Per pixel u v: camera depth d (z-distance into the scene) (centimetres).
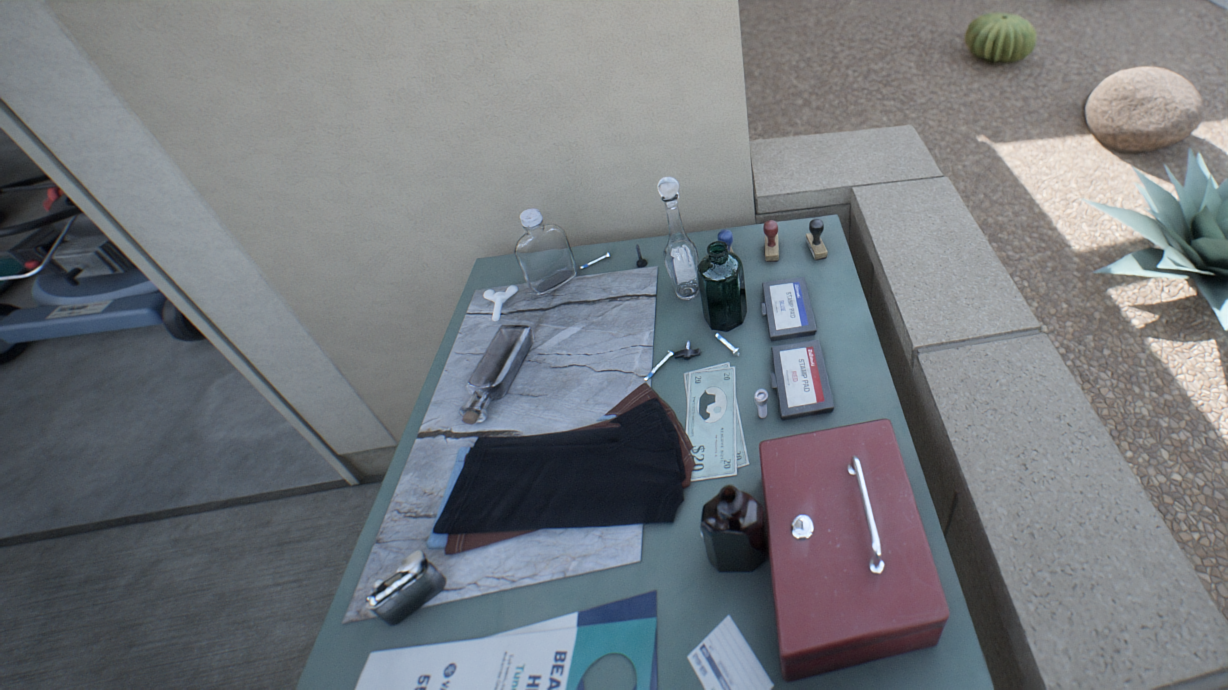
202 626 114.8
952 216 107.2
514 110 92.0
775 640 57.5
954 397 76.5
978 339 84.8
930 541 65.0
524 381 80.9
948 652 56.9
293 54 80.9
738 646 57.1
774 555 56.5
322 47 81.1
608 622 58.5
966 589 71.8
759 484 69.9
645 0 86.0
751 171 108.0
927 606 53.2
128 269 172.0
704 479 70.4
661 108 96.9
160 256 94.2
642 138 99.5
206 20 76.5
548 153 97.6
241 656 111.1
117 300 164.3
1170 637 55.7
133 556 124.7
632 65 91.5
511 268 99.2
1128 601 58.0
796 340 87.3
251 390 157.6
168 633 113.9
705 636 57.8
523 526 64.5
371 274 104.9
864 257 110.3
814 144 126.8
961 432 72.5
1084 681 52.9
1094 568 60.4
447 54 85.0
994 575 61.2
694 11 88.4
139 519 131.0
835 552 56.8
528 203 102.6
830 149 125.3
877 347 86.4
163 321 160.3
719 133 101.9
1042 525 63.7
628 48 89.8
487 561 62.8
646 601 60.0
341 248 100.6
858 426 67.6
